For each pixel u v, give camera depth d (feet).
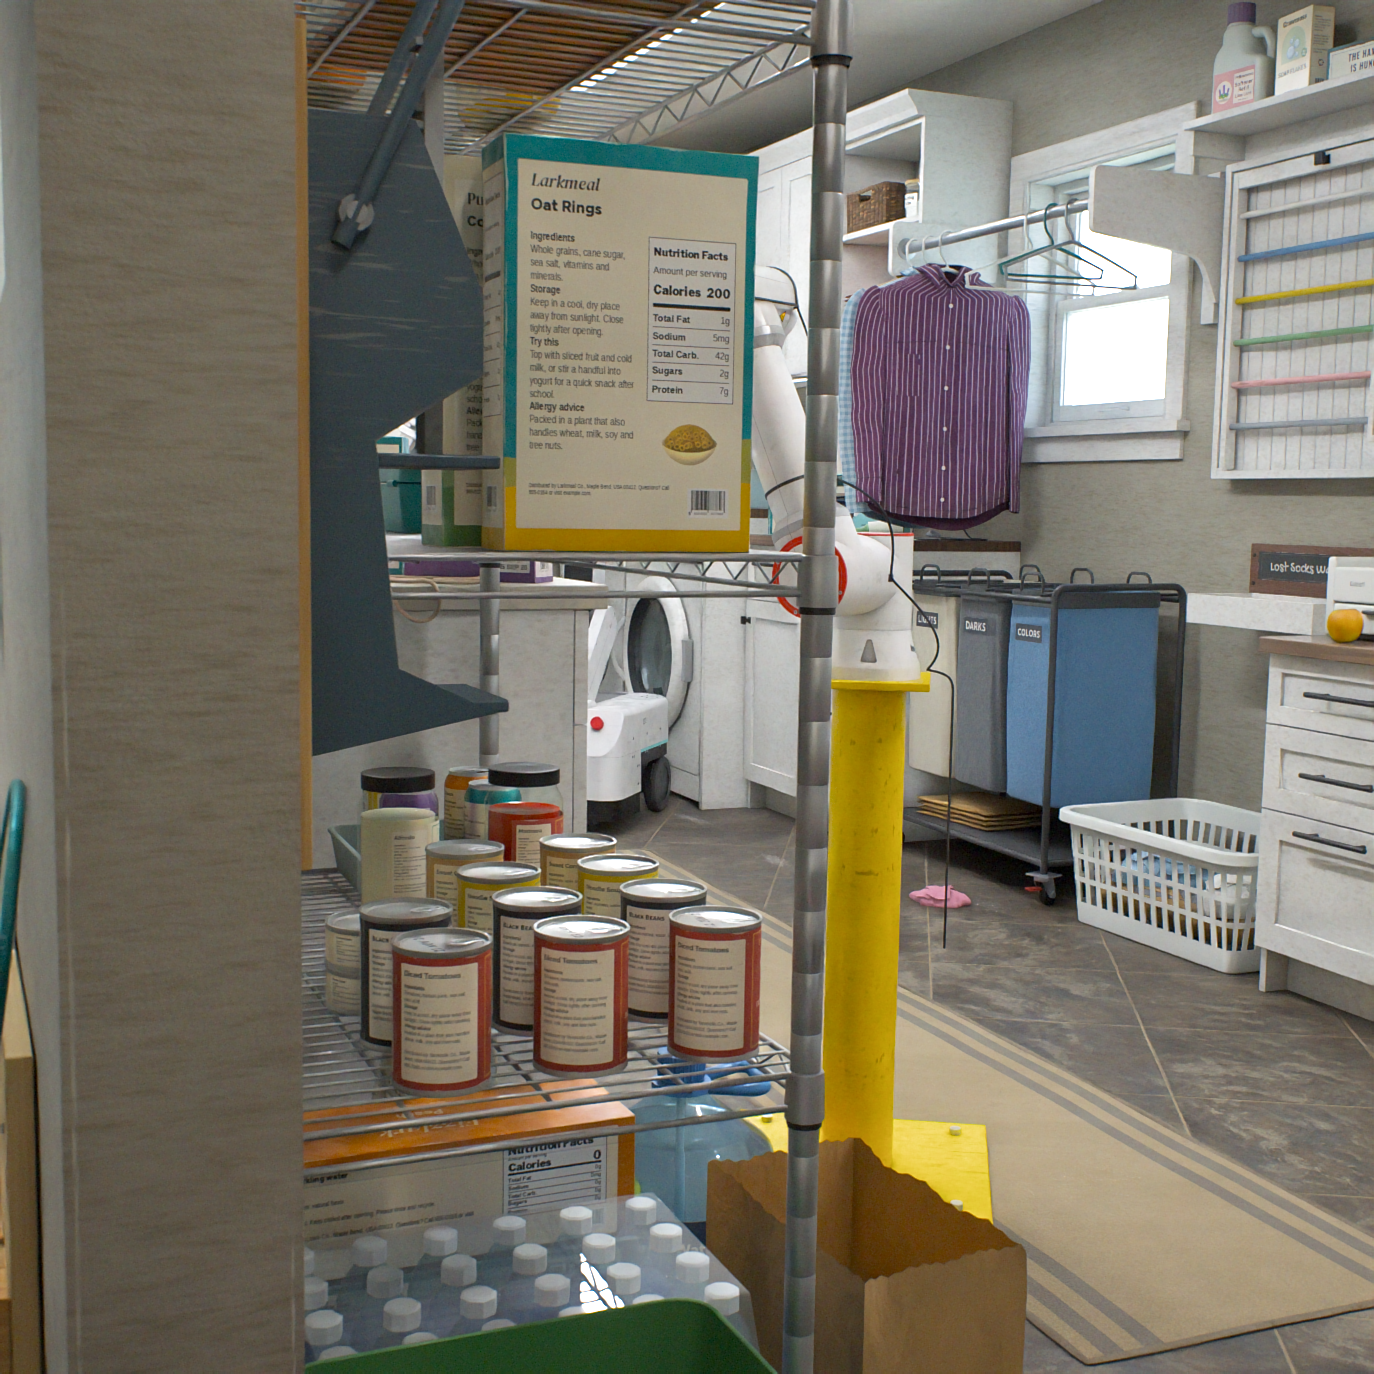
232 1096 2.957
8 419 4.110
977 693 15.640
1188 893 12.823
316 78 5.139
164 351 2.782
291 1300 3.038
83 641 2.782
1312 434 13.679
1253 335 14.259
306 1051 7.096
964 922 14.030
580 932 4.532
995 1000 11.828
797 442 7.944
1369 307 13.092
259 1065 2.970
